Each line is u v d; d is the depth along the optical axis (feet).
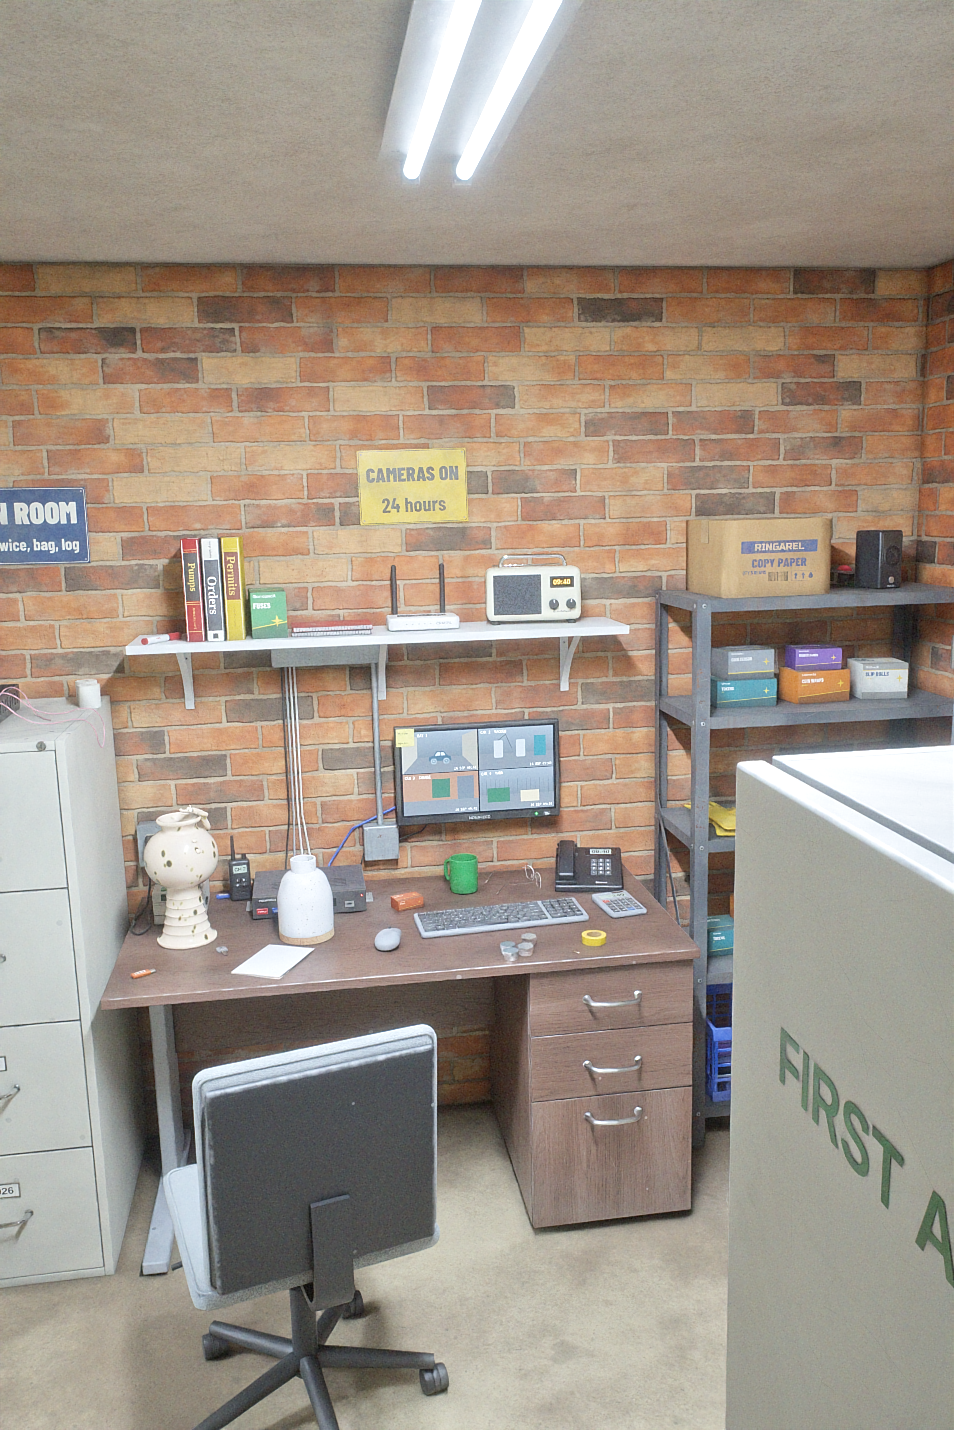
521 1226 9.558
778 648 11.182
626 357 10.448
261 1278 6.529
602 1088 9.233
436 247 9.381
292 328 9.956
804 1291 1.735
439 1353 8.151
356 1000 10.579
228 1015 10.413
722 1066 10.635
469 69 5.109
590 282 10.279
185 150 6.692
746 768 1.864
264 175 7.233
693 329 10.497
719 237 9.269
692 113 6.264
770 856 1.777
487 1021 10.820
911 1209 1.399
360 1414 7.621
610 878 10.517
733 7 4.920
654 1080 9.294
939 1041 1.315
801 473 10.901
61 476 9.879
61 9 4.779
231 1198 6.323
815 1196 1.677
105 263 9.633
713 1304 8.579
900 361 10.855
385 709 10.685
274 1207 6.446
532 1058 9.090
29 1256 8.940
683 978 9.170
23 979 8.542
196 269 9.751
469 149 5.967
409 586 10.515
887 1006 1.433
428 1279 8.932
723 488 10.809
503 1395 7.754
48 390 9.741
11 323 9.603
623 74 5.664
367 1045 6.536
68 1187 8.888
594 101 6.038
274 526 10.232
